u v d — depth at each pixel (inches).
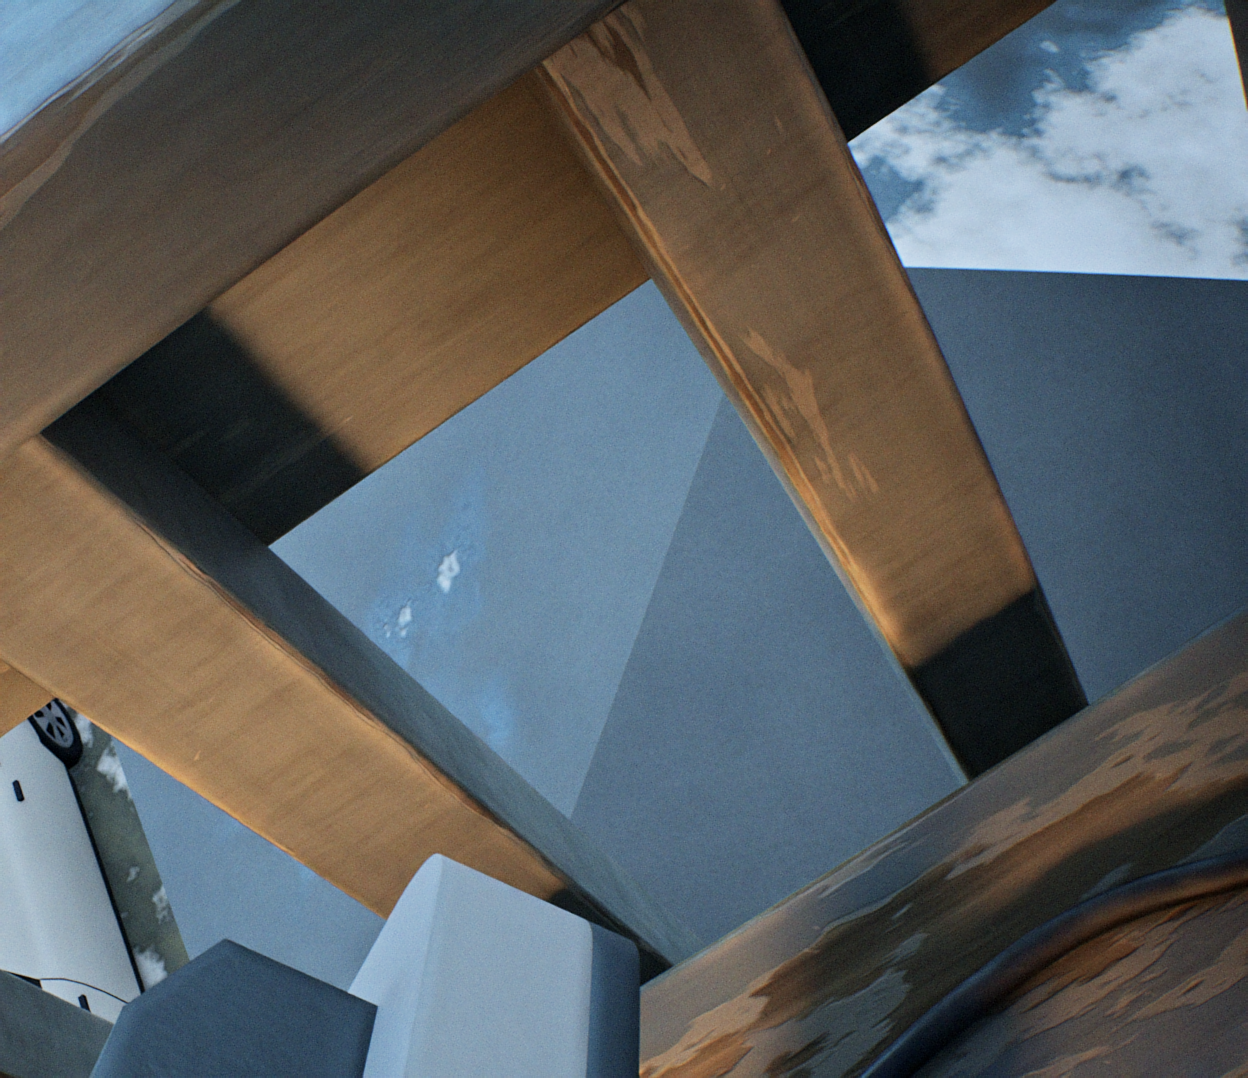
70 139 7.91
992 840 13.62
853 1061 13.53
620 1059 2.00
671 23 9.85
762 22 10.02
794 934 14.18
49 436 10.89
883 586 14.61
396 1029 2.00
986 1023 13.10
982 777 13.88
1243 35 12.73
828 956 13.96
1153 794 13.08
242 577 12.80
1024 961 12.84
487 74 8.30
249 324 12.50
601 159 10.47
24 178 7.99
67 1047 17.46
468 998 1.99
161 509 12.03
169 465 12.91
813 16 11.88
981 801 13.79
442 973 2.01
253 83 7.97
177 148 8.11
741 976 14.28
